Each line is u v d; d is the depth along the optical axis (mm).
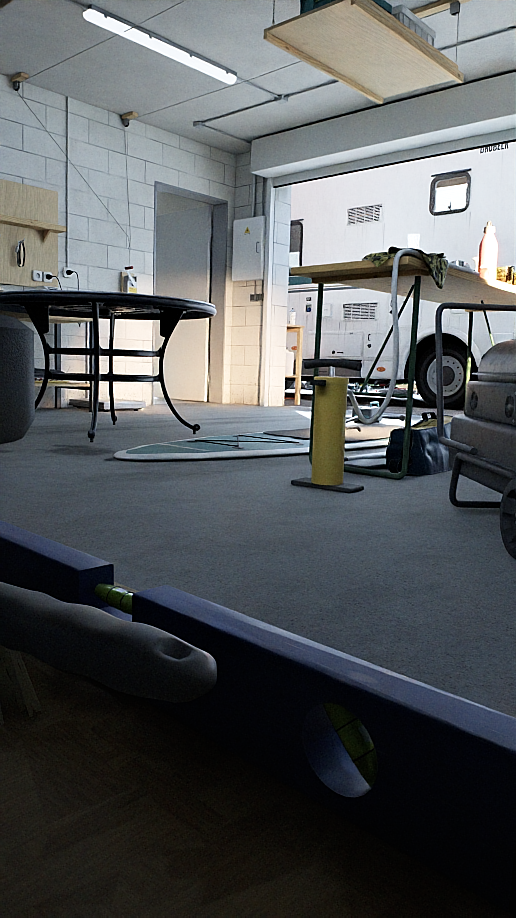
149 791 259
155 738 297
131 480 2273
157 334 7694
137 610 327
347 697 240
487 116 4862
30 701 318
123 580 1221
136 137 6013
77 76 5077
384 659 919
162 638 218
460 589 1227
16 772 268
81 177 5659
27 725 304
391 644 970
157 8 4060
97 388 3453
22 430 131
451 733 212
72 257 5686
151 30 4338
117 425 4273
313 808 252
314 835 237
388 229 7542
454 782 213
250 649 273
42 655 241
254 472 2528
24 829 235
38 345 5549
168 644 218
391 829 231
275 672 265
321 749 262
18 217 5143
